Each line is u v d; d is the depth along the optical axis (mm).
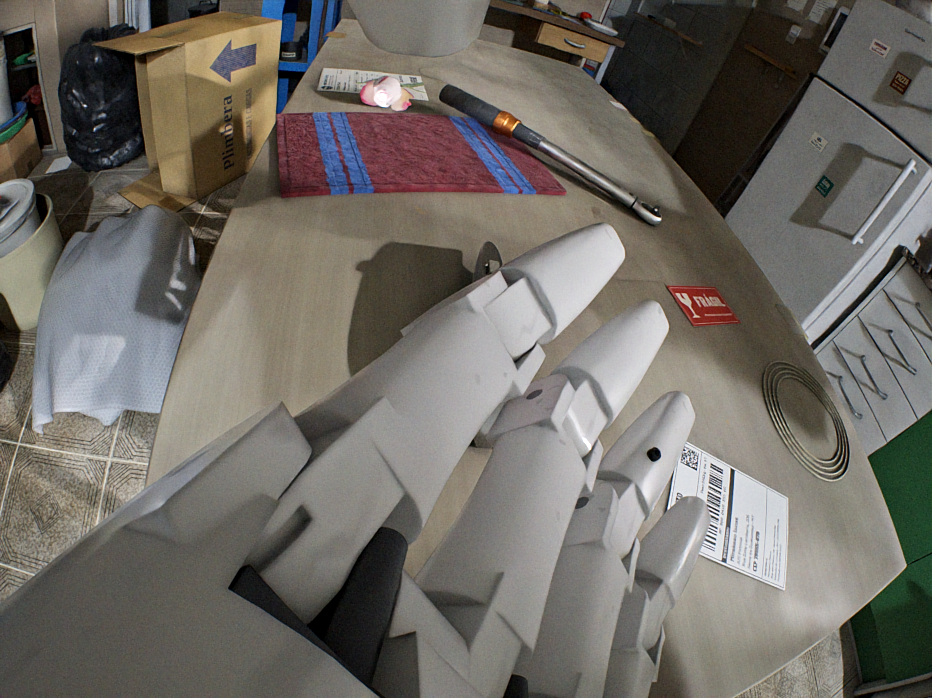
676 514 81
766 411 318
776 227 1329
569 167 467
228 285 257
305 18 1775
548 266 66
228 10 1546
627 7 3099
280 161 350
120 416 894
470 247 341
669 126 2780
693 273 419
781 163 1274
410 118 464
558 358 291
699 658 180
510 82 676
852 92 913
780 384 348
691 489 250
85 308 824
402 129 440
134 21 1409
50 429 792
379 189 355
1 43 807
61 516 687
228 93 1271
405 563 186
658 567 71
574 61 2126
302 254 290
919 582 736
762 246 1400
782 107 1796
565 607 51
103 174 1421
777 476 276
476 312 52
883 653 764
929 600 677
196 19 1175
